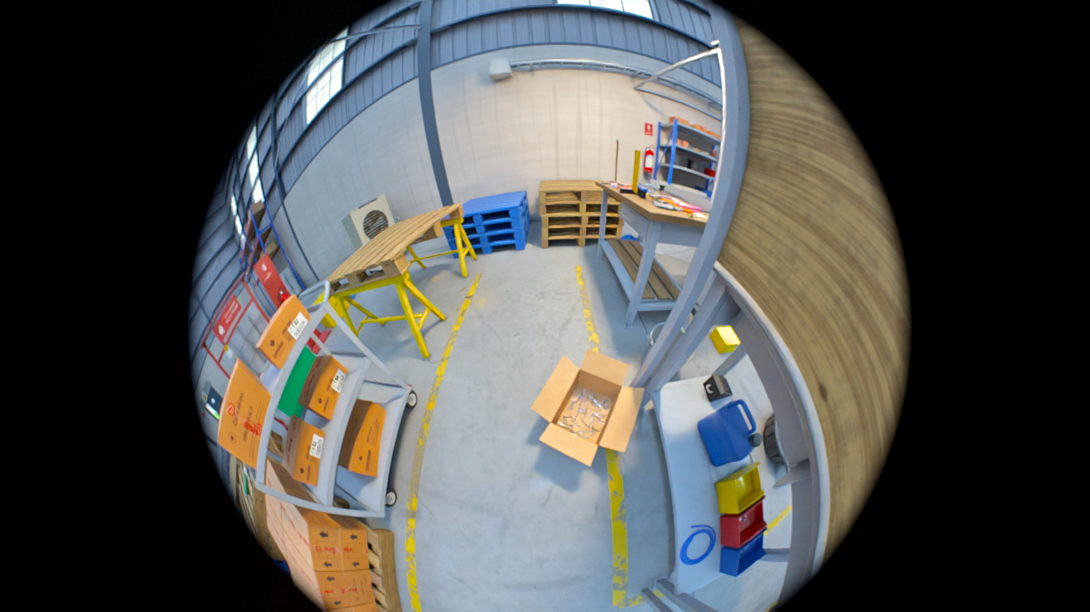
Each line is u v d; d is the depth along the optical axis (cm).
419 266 234.5
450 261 230.3
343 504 40.4
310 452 27.0
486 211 189.8
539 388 108.8
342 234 262.9
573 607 24.4
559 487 72.1
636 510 59.9
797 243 12.0
